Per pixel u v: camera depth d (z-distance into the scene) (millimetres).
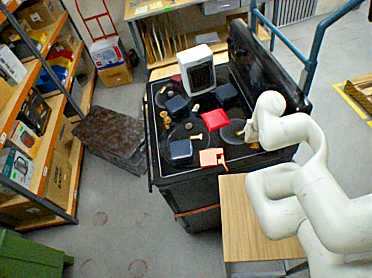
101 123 2140
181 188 1022
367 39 2683
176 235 1693
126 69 2890
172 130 1150
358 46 2633
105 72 2888
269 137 522
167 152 1070
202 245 1609
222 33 3022
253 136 707
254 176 598
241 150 995
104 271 1615
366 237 323
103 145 1955
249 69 1062
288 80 819
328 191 379
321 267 402
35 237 1896
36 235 1906
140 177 2085
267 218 509
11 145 1573
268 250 740
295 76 2511
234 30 1173
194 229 1555
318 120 2073
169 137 1125
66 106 2521
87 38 3065
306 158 1861
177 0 2324
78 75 3195
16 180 1457
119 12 2871
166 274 1528
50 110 2067
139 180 2069
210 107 1197
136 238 1735
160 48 2981
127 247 1702
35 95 1884
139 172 2027
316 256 430
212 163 959
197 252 1584
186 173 978
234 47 1171
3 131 1342
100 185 2117
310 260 442
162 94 1342
